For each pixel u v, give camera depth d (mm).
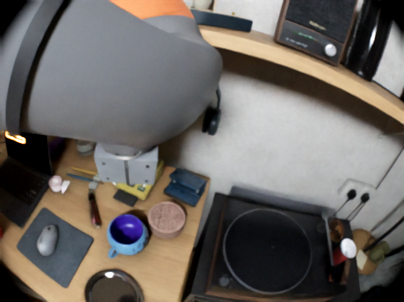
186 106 136
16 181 509
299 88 494
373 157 554
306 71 248
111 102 91
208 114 519
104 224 515
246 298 442
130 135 124
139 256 469
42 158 541
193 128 647
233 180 753
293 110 537
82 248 438
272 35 422
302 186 705
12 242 362
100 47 71
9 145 545
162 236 516
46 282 328
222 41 250
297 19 241
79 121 89
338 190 677
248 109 568
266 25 413
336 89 464
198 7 364
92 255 435
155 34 89
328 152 592
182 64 111
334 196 704
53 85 66
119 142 129
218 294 445
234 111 582
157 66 97
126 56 82
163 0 125
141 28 82
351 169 608
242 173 723
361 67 307
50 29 51
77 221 497
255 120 585
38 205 490
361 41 283
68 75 68
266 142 623
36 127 79
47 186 540
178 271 458
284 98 522
